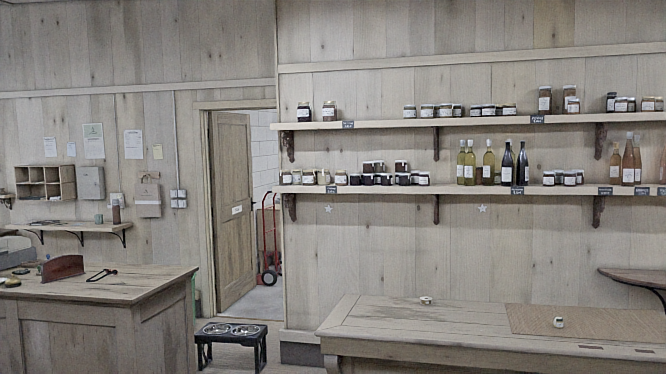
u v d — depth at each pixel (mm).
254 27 4689
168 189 5093
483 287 3640
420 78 3592
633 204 3342
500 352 2401
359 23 3656
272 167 7257
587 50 3295
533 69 3404
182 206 5028
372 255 3818
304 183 3683
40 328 3060
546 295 3539
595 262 3438
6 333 3129
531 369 2374
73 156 5327
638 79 3257
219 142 5223
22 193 5386
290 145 3839
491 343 2419
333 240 3881
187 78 4912
